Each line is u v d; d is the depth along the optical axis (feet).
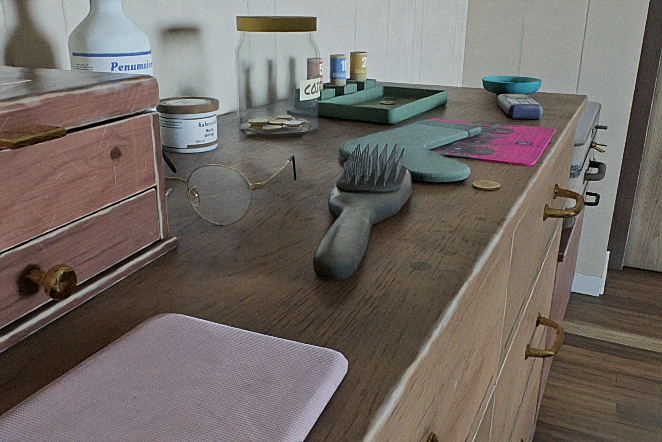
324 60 3.921
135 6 2.399
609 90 6.508
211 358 0.897
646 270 7.902
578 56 6.539
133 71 1.840
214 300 1.126
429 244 1.395
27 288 0.995
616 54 6.379
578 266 7.204
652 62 7.049
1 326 0.957
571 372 5.705
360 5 4.286
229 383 0.839
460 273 1.247
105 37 1.780
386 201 1.511
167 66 2.615
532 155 2.188
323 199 1.704
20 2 1.956
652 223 7.636
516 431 3.210
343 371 0.884
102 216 1.140
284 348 0.924
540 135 2.519
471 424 1.775
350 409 0.829
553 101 3.432
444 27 6.184
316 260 1.194
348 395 0.858
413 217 1.568
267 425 0.756
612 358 5.937
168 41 2.597
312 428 0.791
